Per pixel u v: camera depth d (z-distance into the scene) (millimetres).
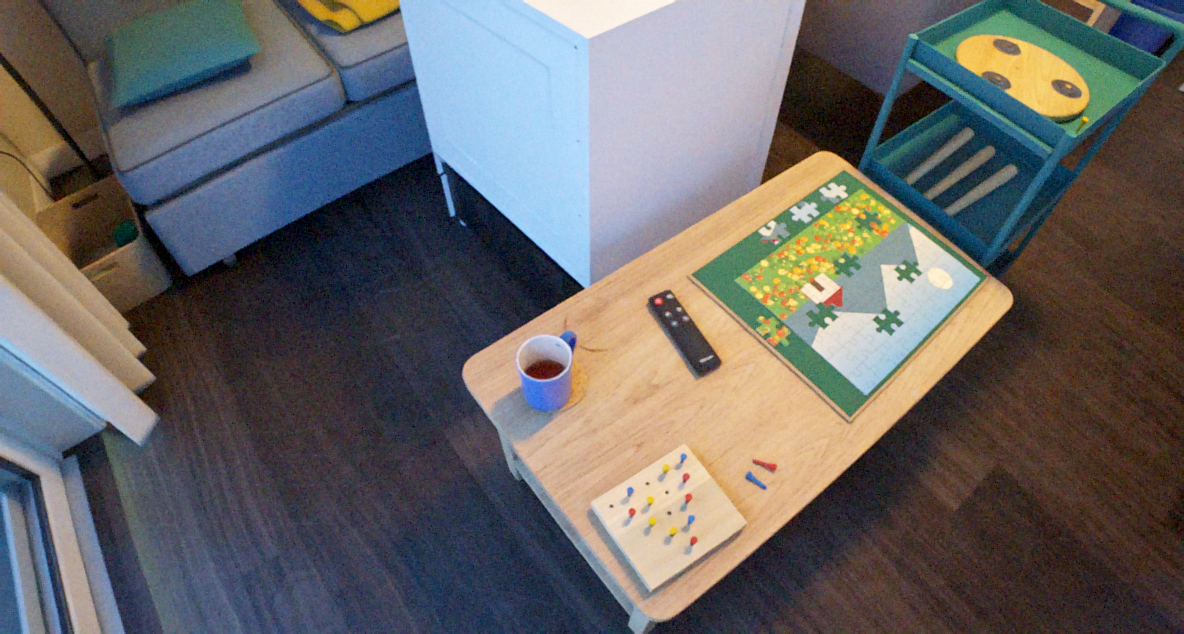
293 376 1497
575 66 912
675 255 1154
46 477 1262
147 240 1532
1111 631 1134
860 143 1978
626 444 949
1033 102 1016
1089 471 1332
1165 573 1196
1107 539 1241
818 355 1025
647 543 842
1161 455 1350
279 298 1631
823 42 1696
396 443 1401
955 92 1038
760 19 1091
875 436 949
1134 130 2073
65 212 1608
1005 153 1401
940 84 1054
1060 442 1377
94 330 1252
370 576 1232
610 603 1207
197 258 1580
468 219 1700
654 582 812
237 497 1320
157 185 1375
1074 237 1757
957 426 1409
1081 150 1998
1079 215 1812
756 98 1267
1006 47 1109
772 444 946
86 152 1964
